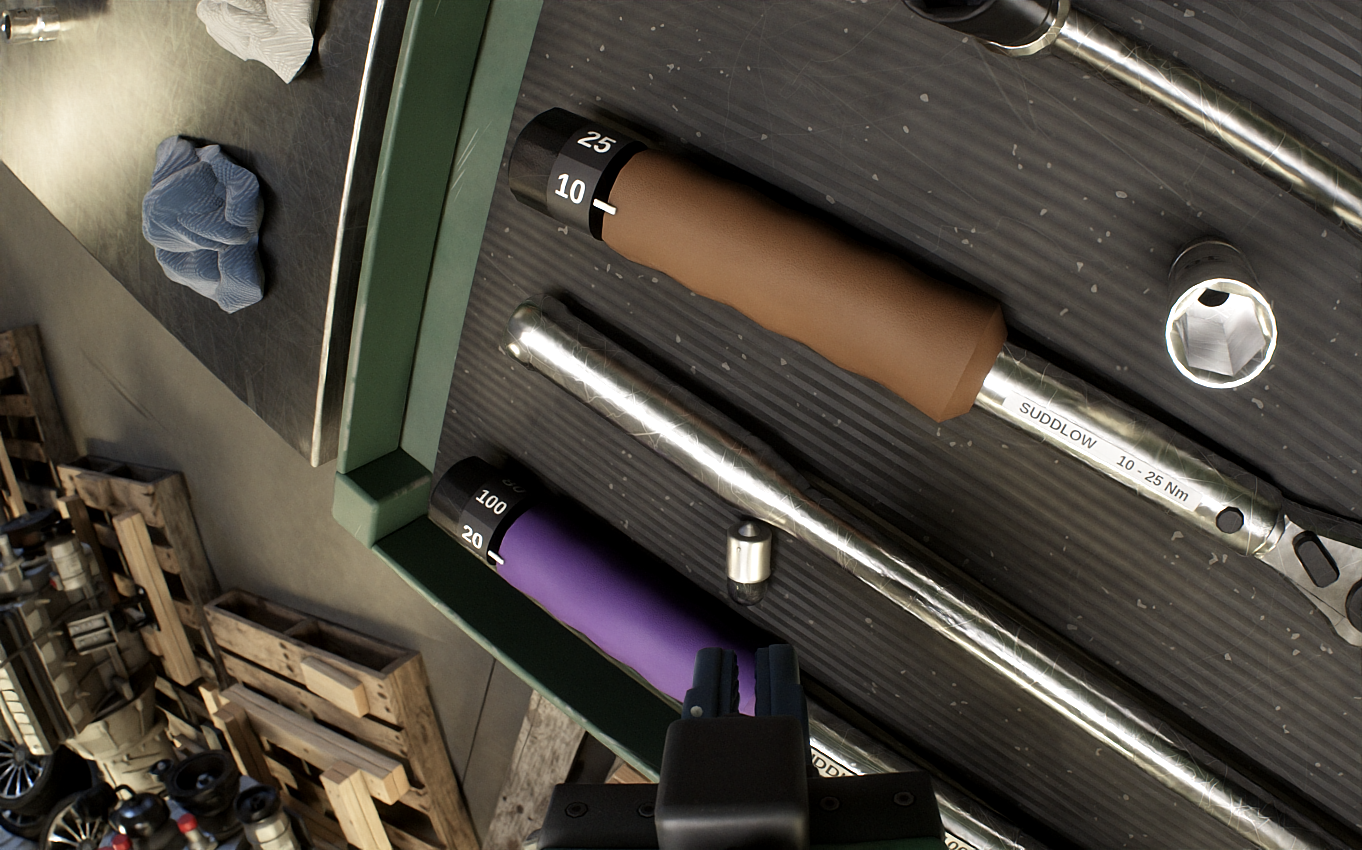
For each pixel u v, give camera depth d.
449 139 0.312
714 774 0.142
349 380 0.343
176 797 1.866
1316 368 0.198
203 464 2.363
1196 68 0.191
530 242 0.316
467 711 2.040
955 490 0.264
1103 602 0.250
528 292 0.324
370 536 0.373
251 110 0.346
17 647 2.100
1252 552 0.204
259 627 2.244
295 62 0.312
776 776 0.140
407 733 2.016
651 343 0.303
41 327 2.823
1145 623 0.245
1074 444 0.215
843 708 0.315
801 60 0.243
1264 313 0.149
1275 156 0.172
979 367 0.217
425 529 0.393
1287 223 0.191
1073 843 0.283
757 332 0.281
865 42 0.231
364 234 0.352
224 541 2.454
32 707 2.101
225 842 1.868
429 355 0.367
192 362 2.207
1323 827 0.232
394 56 0.310
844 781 0.163
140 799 1.789
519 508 0.336
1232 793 0.226
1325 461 0.204
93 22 0.400
